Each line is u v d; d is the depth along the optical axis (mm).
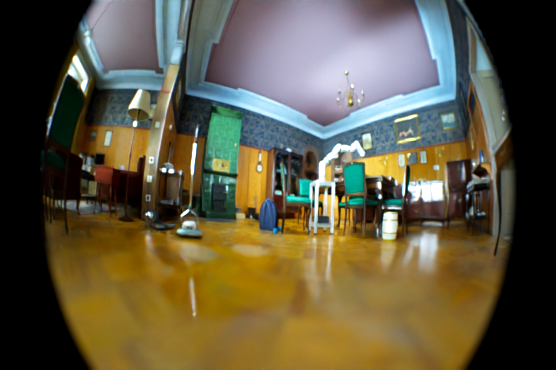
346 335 391
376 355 263
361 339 353
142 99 1484
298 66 3240
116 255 559
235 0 1637
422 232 1957
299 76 3575
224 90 4097
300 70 3363
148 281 517
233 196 3941
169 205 2115
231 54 2876
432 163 2769
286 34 2398
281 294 707
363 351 299
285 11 1900
